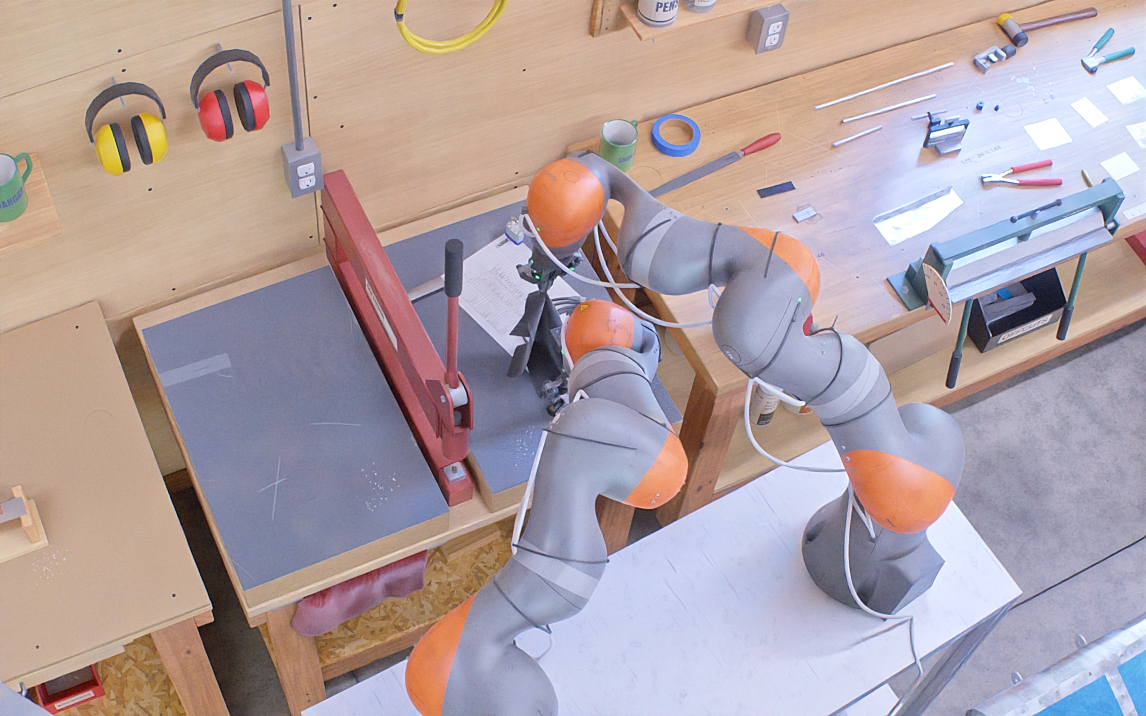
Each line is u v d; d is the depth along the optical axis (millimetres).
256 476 2787
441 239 3134
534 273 2708
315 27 2656
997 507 3917
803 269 2301
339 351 2958
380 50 2788
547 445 2191
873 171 3333
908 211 3275
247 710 3431
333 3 2628
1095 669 2070
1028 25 3633
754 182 3281
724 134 3352
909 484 2395
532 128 3210
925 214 3274
